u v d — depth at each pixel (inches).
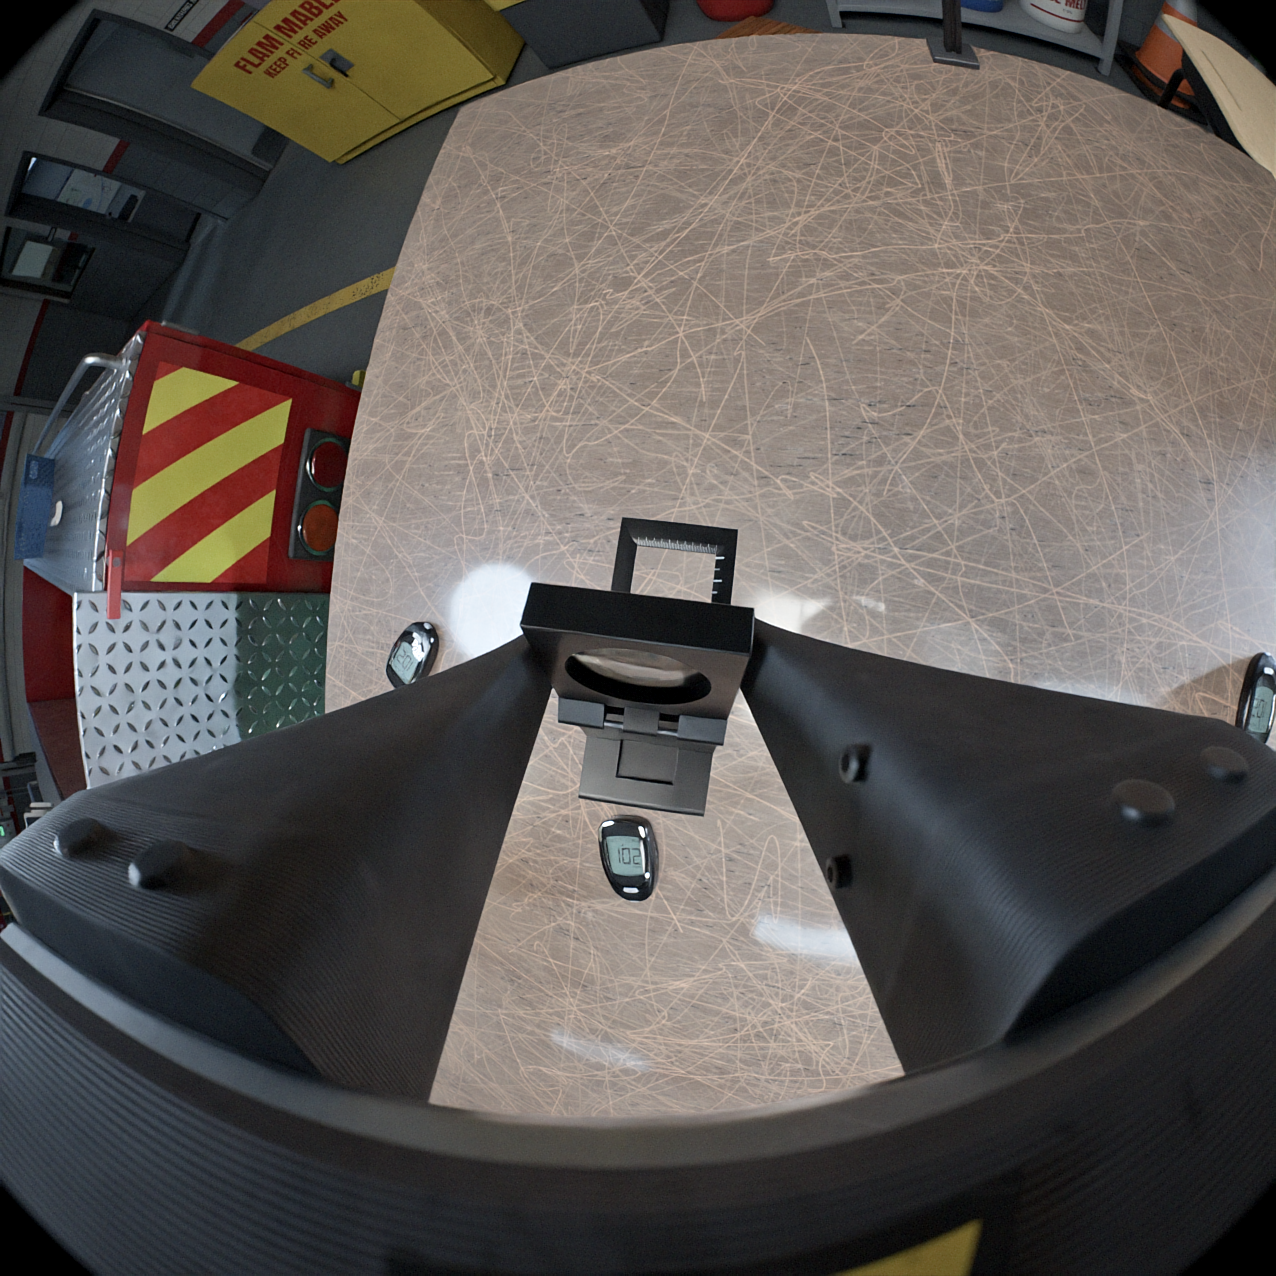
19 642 114.68
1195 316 9.90
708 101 16.58
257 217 86.58
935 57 11.82
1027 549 13.87
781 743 2.53
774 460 16.80
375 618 23.57
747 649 2.78
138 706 23.77
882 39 12.89
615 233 18.53
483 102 21.39
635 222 18.19
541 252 19.84
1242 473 9.93
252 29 25.89
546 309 19.77
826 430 16.11
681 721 3.90
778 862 17.12
